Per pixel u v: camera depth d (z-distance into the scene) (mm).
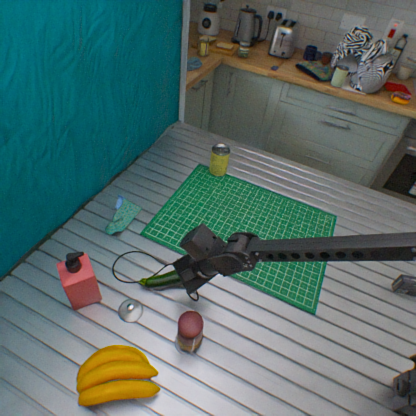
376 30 2051
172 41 1218
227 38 2292
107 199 1101
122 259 933
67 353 730
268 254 621
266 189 1229
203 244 666
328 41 2208
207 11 2191
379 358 802
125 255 944
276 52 2079
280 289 914
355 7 2020
